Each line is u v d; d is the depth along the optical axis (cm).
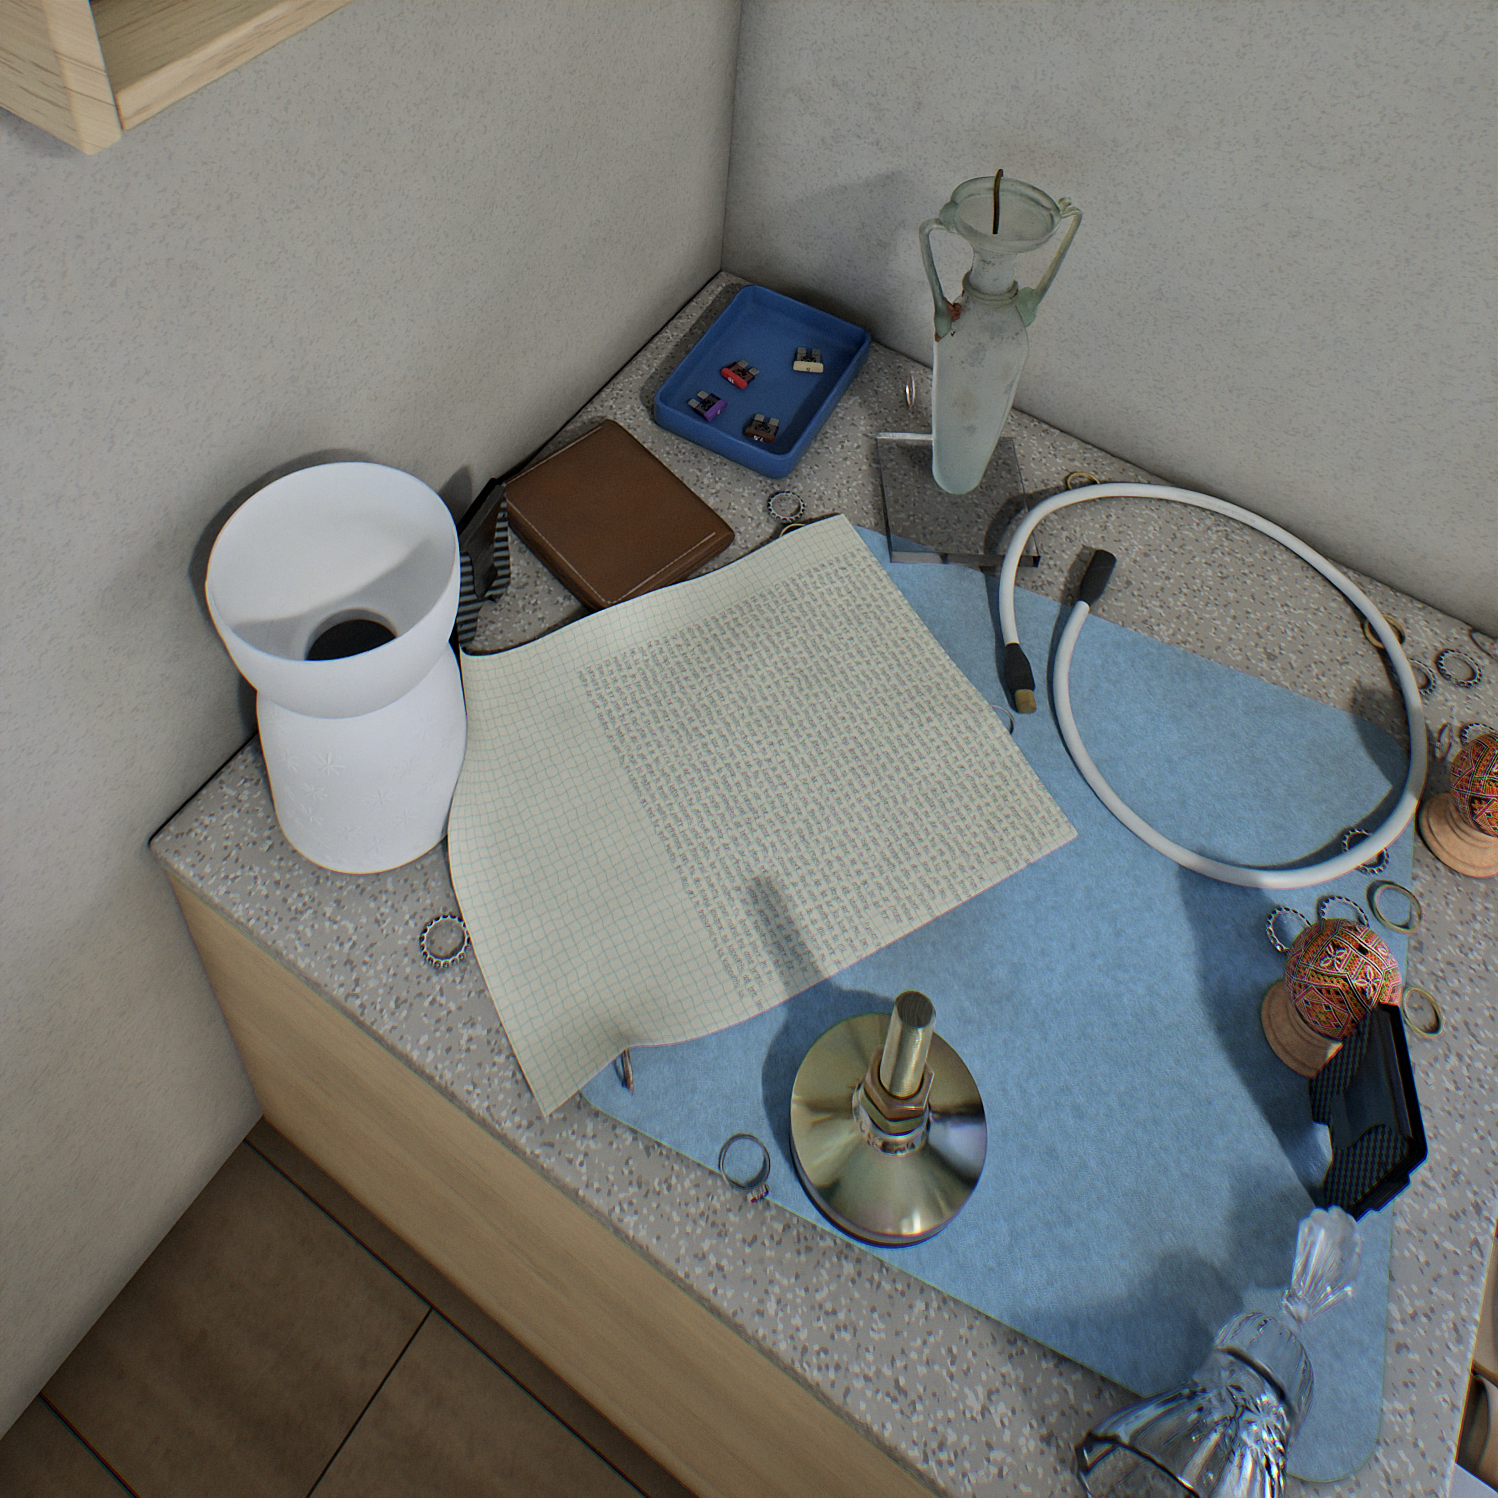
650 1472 77.6
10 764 56.2
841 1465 57.7
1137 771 71.6
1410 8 64.8
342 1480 76.5
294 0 40.2
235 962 70.5
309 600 63.3
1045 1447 51.3
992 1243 55.7
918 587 79.3
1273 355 78.5
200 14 39.2
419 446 73.8
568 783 69.5
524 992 61.9
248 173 54.7
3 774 56.1
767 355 92.6
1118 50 74.0
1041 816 69.3
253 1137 88.5
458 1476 76.9
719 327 92.6
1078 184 79.7
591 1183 56.7
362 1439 77.8
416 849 65.8
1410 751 73.9
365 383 67.3
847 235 91.5
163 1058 75.8
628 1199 56.3
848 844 67.6
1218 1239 56.3
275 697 56.6
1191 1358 53.3
